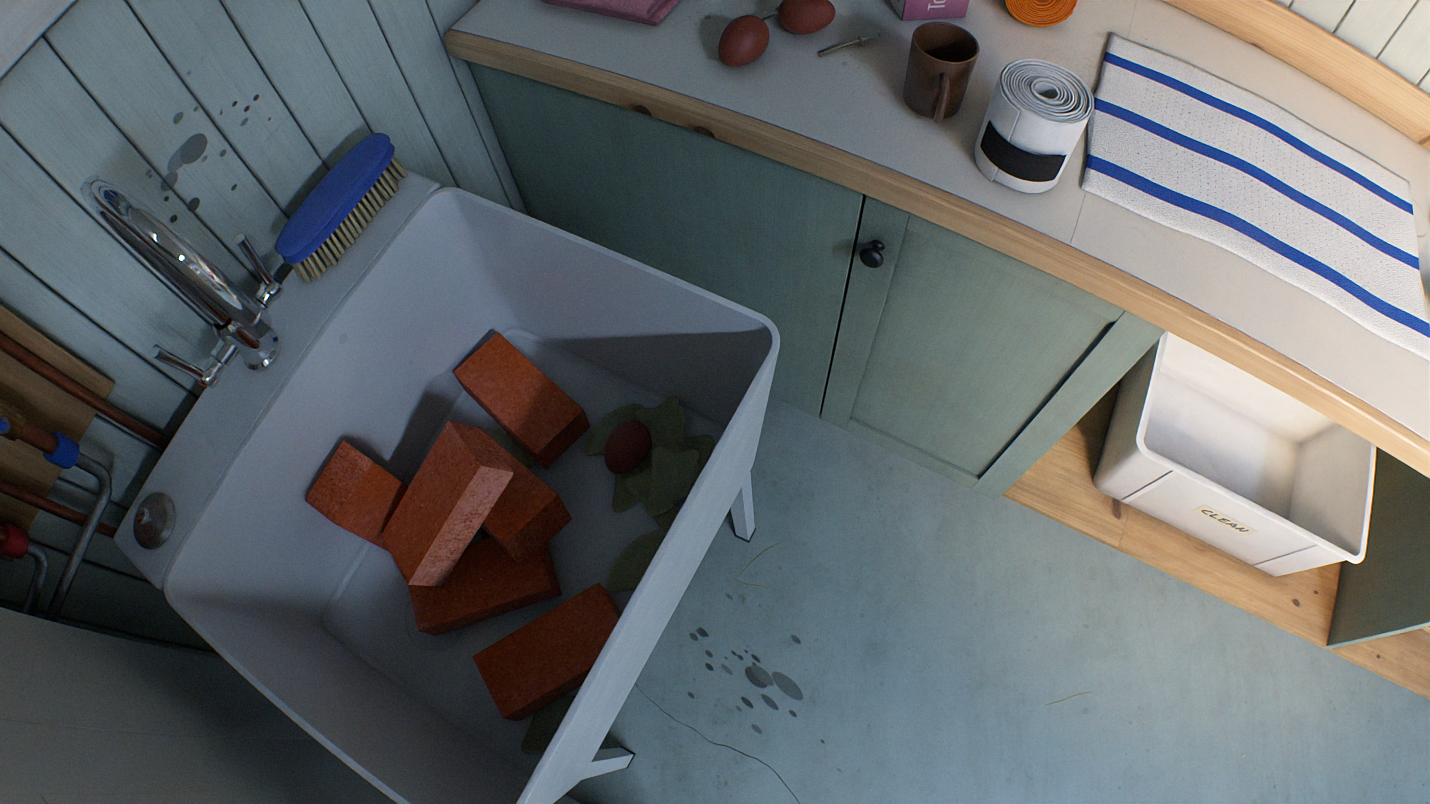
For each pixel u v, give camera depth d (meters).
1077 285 0.794
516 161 1.219
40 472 0.584
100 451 0.677
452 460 0.835
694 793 1.339
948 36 0.805
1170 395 1.559
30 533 0.599
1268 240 0.778
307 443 0.794
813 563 1.530
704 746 1.378
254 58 0.678
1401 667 1.270
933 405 1.286
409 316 0.888
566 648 0.859
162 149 0.618
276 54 0.702
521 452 1.022
